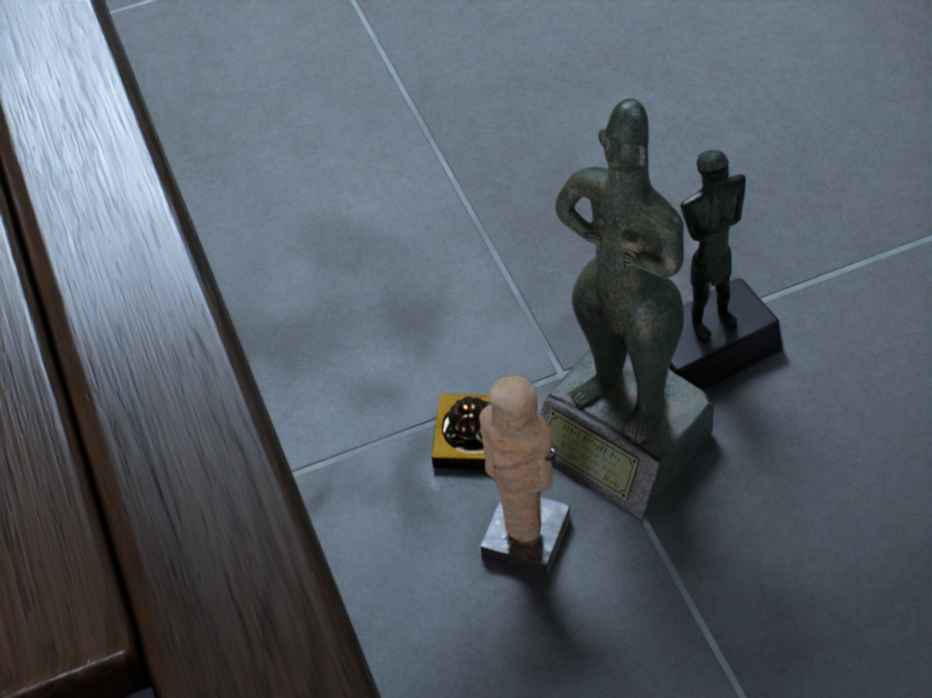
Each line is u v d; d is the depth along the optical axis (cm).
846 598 132.1
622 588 133.4
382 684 128.5
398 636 131.3
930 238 157.8
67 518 43.0
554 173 165.4
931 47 176.0
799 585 133.1
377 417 145.8
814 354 148.8
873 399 145.2
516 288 155.4
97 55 55.3
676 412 139.7
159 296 48.0
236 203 164.1
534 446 126.6
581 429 139.5
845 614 131.2
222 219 162.7
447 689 128.0
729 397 145.9
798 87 172.6
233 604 41.1
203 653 40.2
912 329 150.4
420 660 129.8
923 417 143.7
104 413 45.2
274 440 44.7
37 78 54.7
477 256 158.2
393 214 162.4
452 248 159.0
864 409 144.5
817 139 167.3
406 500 139.9
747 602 132.2
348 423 145.5
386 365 149.7
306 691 39.5
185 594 41.3
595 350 137.2
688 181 164.0
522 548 134.4
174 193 51.1
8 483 43.8
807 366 147.9
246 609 41.0
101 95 54.0
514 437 126.4
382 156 167.9
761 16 180.4
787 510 137.9
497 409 124.6
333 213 162.7
